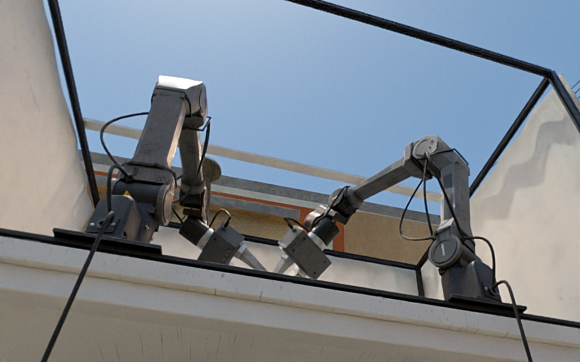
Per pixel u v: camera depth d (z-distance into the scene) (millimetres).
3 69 1012
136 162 658
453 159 850
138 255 539
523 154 1404
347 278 1919
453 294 625
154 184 672
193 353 661
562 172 1191
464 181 838
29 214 1229
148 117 709
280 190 2801
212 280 531
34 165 1224
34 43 1118
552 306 1147
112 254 516
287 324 533
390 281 1959
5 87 1025
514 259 1355
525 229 1317
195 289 524
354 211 1105
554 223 1209
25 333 616
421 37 1180
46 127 1267
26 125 1162
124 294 500
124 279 508
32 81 1146
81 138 1454
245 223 2367
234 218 2369
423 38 1182
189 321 518
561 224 1182
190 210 1023
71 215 1561
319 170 1580
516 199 1387
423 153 899
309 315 549
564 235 1164
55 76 1267
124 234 562
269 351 653
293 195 2802
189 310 510
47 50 1185
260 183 2796
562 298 1116
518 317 557
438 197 1681
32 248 492
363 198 1077
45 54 1179
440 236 757
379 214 2890
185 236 1031
